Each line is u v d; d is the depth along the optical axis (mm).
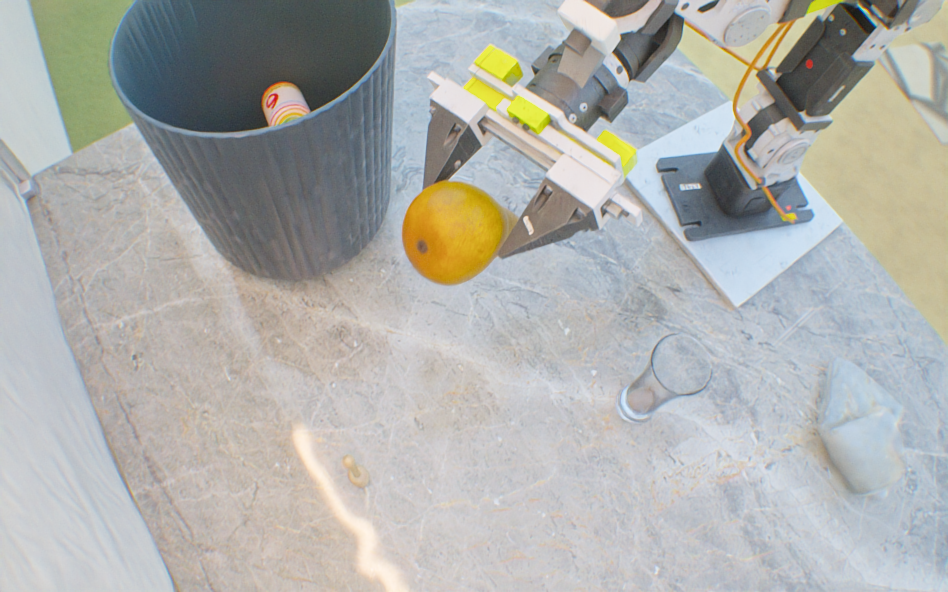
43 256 722
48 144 1386
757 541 647
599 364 727
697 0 400
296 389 683
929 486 686
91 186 772
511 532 635
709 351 746
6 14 1464
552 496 656
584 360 727
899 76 2141
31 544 362
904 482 687
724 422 707
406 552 617
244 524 613
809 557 641
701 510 659
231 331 705
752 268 790
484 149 848
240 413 664
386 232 779
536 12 983
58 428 526
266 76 710
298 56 694
